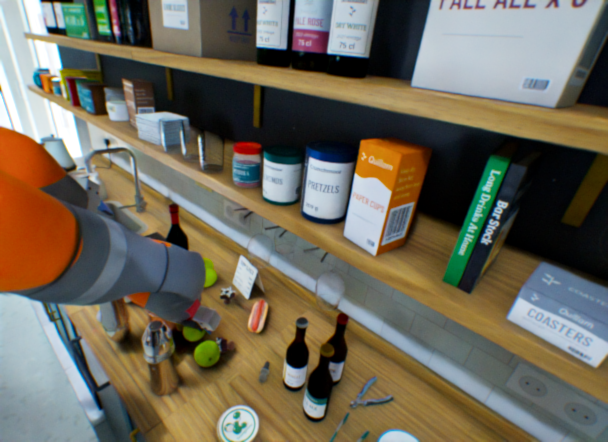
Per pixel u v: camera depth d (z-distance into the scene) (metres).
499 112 0.367
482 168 0.654
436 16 0.434
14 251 0.277
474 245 0.473
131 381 0.816
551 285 0.434
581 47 0.340
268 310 1.084
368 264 0.561
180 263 0.563
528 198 0.616
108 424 1.562
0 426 0.787
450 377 0.846
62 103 1.498
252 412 0.752
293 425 0.757
